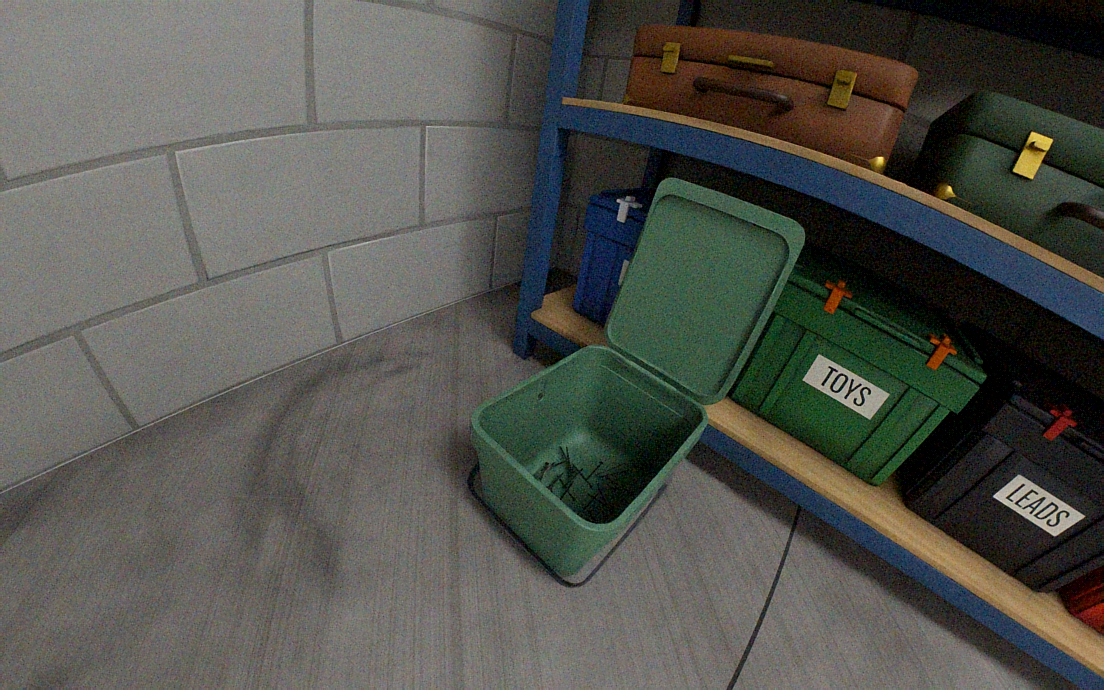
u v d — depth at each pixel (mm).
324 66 464
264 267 567
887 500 411
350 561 410
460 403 675
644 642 365
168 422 518
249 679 267
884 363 378
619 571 443
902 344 355
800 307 443
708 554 467
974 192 245
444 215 806
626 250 619
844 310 402
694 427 456
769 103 372
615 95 852
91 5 209
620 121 459
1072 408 250
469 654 342
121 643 245
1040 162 184
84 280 346
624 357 519
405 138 639
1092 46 191
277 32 386
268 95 431
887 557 372
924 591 383
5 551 256
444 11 539
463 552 447
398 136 627
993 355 329
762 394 531
